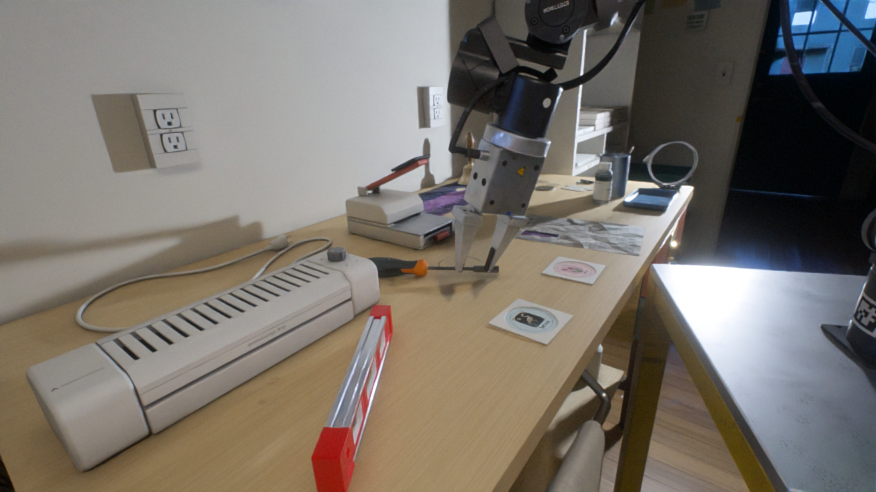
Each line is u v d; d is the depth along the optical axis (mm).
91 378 348
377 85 1071
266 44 816
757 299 536
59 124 595
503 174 431
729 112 2289
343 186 1042
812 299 531
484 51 401
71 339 536
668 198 1072
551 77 425
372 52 1037
